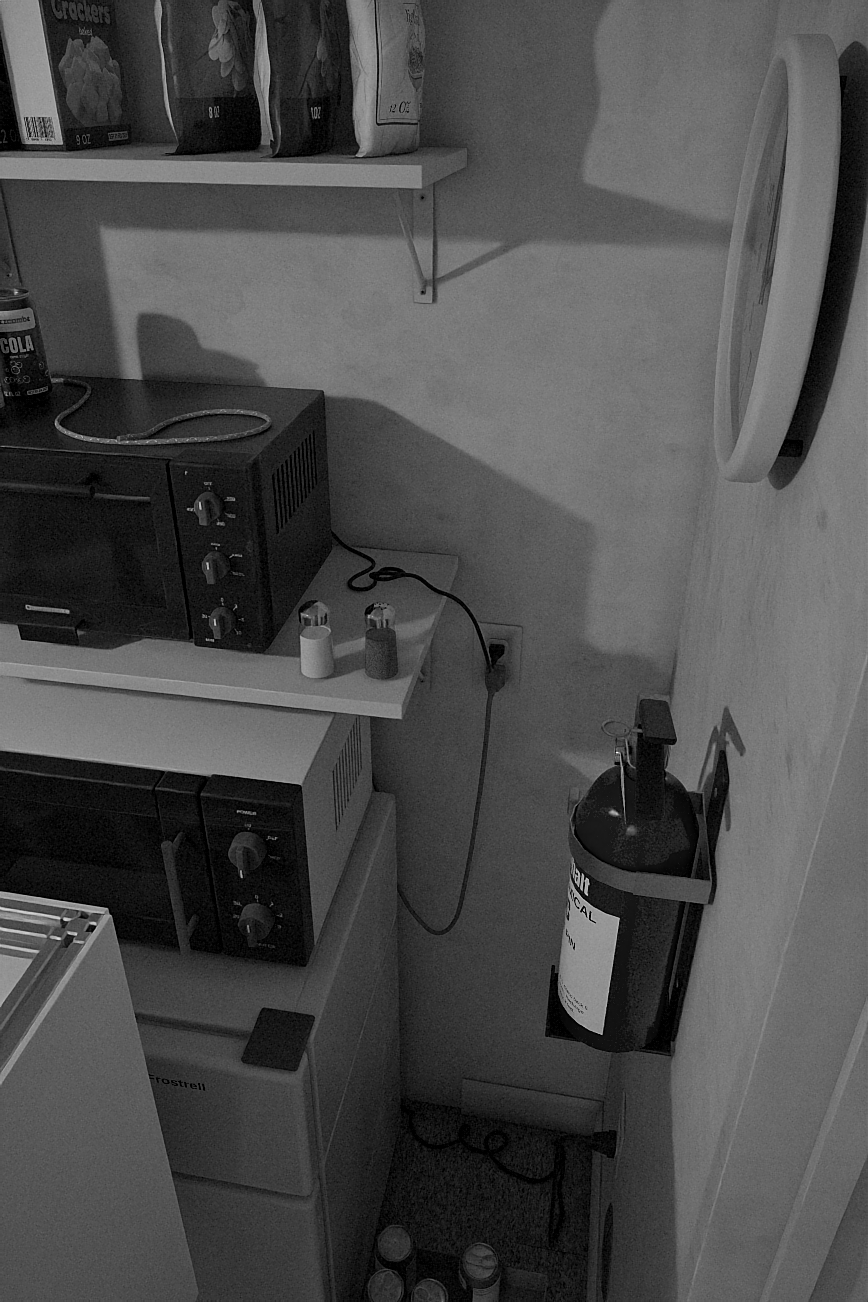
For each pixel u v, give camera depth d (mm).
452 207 1108
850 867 504
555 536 1290
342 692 1029
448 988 1786
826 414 577
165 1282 912
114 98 1050
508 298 1147
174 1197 912
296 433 1097
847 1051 571
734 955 696
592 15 991
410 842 1618
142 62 1090
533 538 1298
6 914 732
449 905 1676
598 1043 934
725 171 1040
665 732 714
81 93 988
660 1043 953
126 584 1190
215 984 1165
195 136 934
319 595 1223
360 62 891
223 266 1189
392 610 1015
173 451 988
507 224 1106
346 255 1156
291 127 906
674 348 1141
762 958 604
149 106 1112
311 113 919
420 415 1240
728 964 716
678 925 876
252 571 1009
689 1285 735
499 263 1129
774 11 962
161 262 1201
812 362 631
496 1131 1911
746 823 701
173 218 1171
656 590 1303
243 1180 1182
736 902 709
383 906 1471
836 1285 694
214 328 1231
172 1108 1131
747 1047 613
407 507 1308
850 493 505
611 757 1456
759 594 739
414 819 1591
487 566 1331
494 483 1268
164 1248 900
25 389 1106
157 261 1201
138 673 1060
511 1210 1785
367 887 1331
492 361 1188
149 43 1079
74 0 959
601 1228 1632
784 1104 607
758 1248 689
